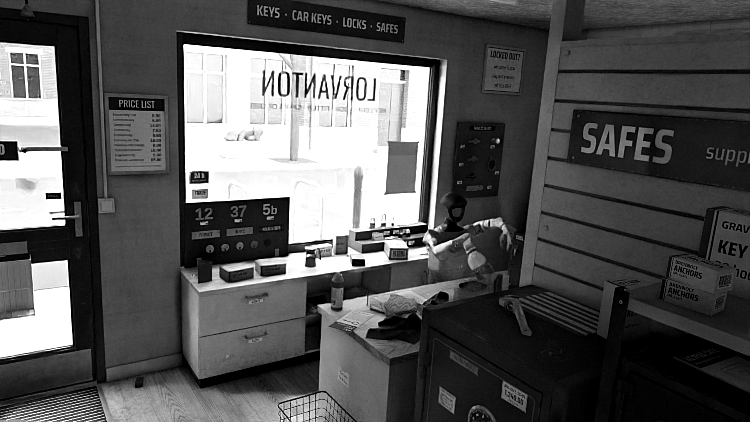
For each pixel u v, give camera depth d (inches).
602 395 51.45
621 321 49.30
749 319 45.13
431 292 101.06
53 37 112.30
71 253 122.41
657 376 46.77
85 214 122.36
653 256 65.58
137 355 134.81
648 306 47.25
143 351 135.43
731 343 41.92
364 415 81.98
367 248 161.01
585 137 71.70
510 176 195.31
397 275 155.56
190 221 136.43
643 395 47.94
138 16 119.66
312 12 141.37
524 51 185.86
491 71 179.57
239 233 144.08
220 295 127.14
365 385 81.14
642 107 65.48
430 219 181.00
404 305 92.08
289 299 137.59
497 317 66.88
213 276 134.03
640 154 65.63
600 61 69.61
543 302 72.26
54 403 121.65
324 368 91.87
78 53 115.29
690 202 61.58
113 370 131.96
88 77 116.80
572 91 73.33
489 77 179.62
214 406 124.46
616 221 69.28
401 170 173.33
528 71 189.45
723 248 51.32
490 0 130.31
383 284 157.54
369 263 151.40
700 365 48.13
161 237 132.15
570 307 71.05
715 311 45.76
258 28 134.70
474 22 171.81
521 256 102.64
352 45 149.90
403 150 172.15
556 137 75.96
